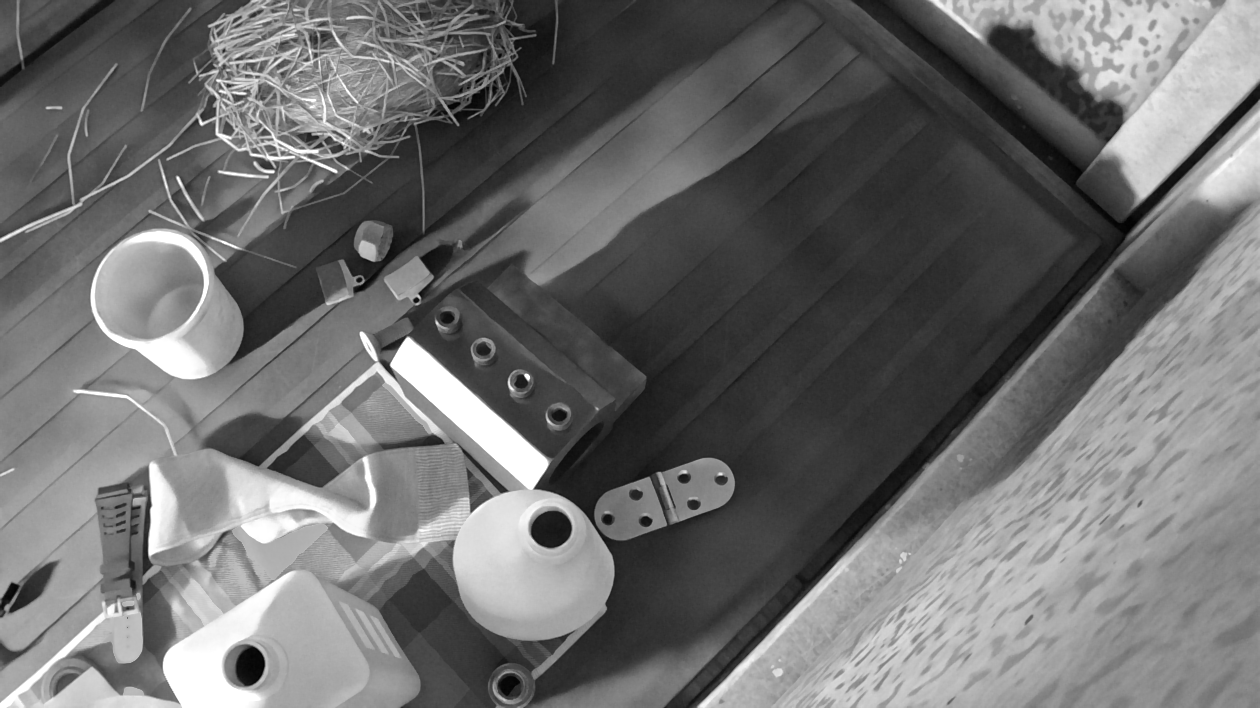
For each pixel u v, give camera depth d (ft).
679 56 2.874
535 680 2.354
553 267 2.668
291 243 2.669
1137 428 1.331
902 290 2.672
